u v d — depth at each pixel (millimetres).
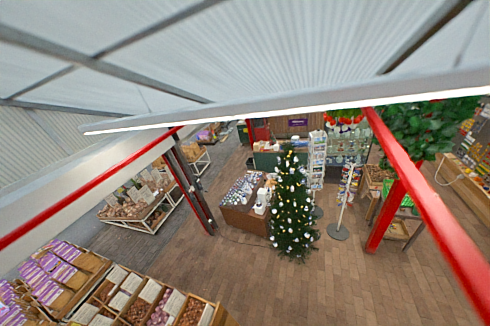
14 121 1119
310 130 5396
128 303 1899
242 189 2885
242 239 3062
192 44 559
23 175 1165
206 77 848
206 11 421
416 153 1324
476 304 296
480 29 540
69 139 1376
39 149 1227
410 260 2231
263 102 577
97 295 2307
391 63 685
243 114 636
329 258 2475
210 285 2547
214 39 537
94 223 4463
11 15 409
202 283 2597
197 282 2626
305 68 787
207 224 3033
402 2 417
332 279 2257
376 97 457
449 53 695
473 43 624
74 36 495
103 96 1099
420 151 1297
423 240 2388
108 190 1381
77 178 1194
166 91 915
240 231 3213
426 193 467
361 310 1950
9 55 581
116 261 3302
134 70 736
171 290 1900
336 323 1912
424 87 411
